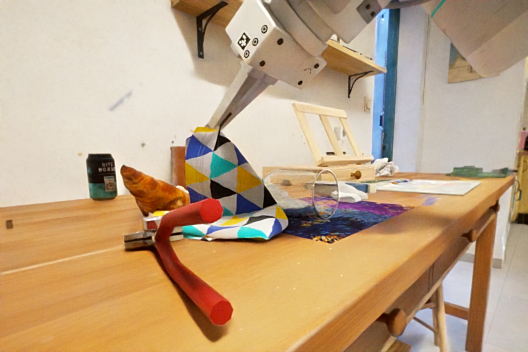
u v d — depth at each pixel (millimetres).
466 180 998
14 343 150
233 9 806
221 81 934
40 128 614
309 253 281
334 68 1371
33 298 199
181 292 204
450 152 2376
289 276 229
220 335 155
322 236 337
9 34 566
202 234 327
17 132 588
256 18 260
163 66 792
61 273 241
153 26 763
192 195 409
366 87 1657
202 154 370
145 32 750
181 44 824
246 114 1024
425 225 384
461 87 2273
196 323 166
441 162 2430
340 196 589
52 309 184
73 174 665
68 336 156
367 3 243
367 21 264
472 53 297
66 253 291
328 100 1389
